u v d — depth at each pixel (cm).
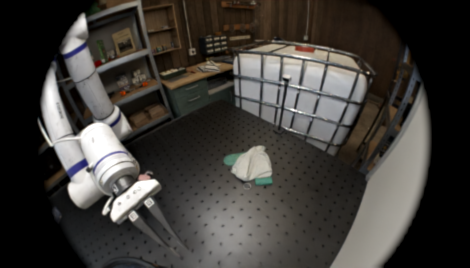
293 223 52.2
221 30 197.4
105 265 20.6
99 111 54.8
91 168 24.0
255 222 53.5
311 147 82.1
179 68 167.0
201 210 58.6
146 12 118.7
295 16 315.3
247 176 66.0
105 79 126.6
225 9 180.5
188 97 154.8
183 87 144.7
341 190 59.1
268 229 50.9
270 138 90.4
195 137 95.7
